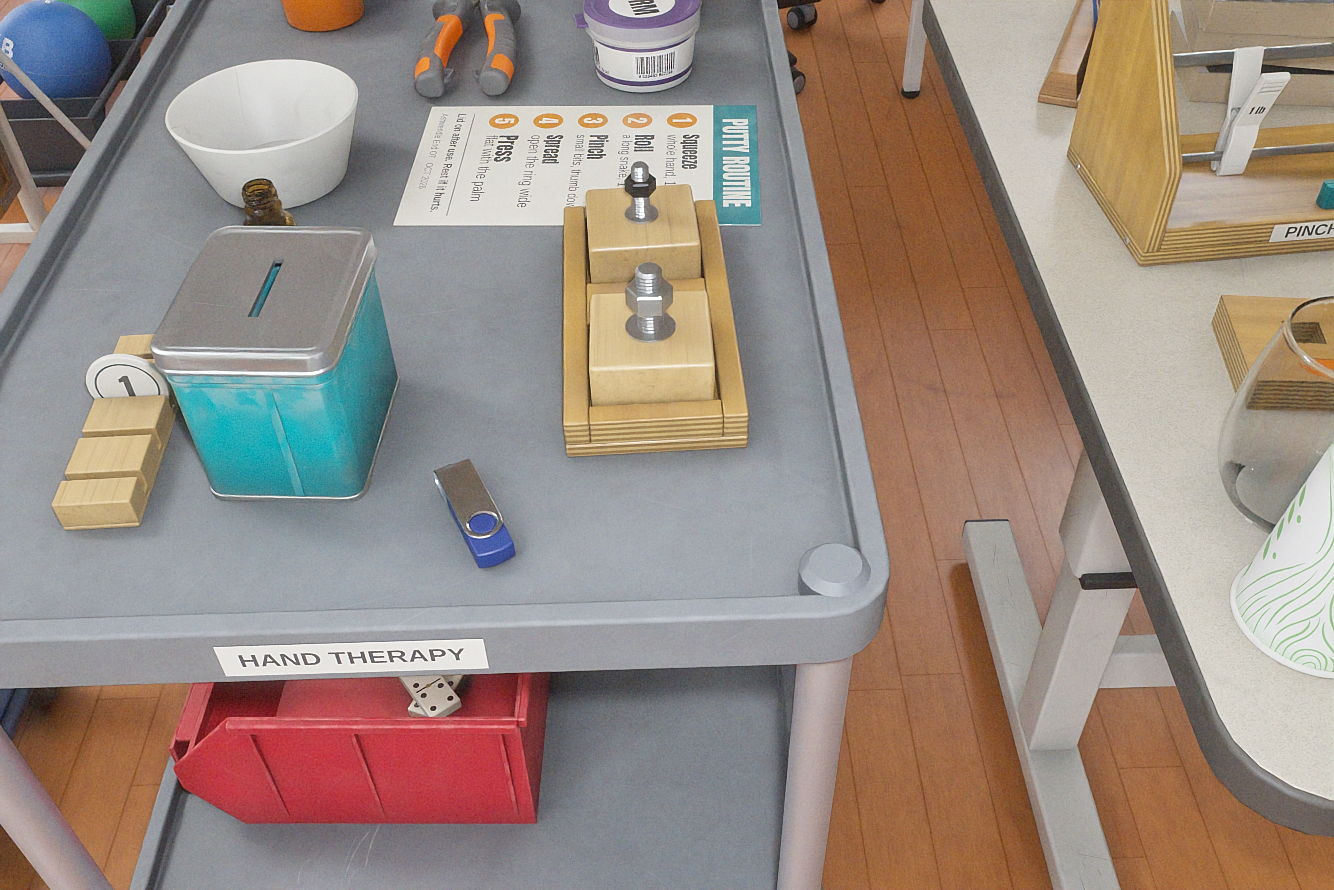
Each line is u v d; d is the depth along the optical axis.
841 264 2.150
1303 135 0.969
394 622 0.504
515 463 0.586
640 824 0.846
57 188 2.382
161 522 0.564
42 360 0.649
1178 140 0.818
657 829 0.843
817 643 0.515
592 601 0.525
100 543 0.555
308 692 0.925
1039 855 1.358
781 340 0.648
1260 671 0.624
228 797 0.828
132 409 0.594
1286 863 1.345
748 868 0.821
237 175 0.715
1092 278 0.862
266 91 0.783
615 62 0.827
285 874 0.825
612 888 0.813
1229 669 0.626
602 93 0.841
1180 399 0.771
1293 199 0.906
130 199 0.759
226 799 0.830
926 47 2.721
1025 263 0.893
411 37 0.908
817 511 0.560
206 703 0.855
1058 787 1.352
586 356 0.608
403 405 0.618
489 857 0.831
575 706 0.916
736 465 0.582
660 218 0.657
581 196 0.749
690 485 0.573
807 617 0.504
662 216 0.658
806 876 0.679
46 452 0.599
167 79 0.869
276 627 0.504
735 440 0.586
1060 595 1.257
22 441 0.605
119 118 0.807
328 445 0.545
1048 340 0.846
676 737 0.895
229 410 0.533
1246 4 0.969
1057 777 1.361
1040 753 1.383
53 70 2.325
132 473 0.566
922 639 1.570
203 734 0.847
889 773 1.434
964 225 2.227
